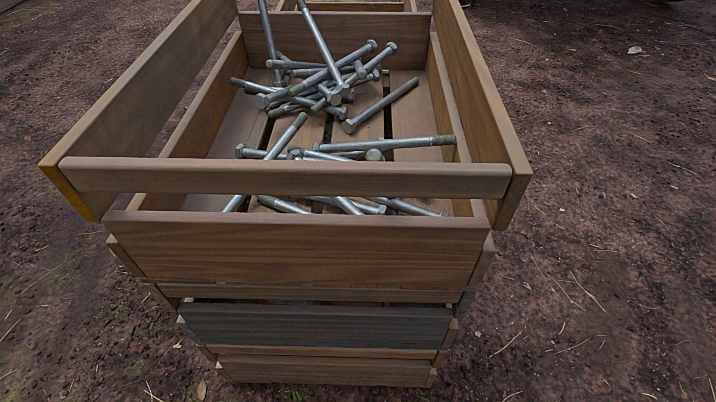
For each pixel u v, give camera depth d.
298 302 0.513
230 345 0.482
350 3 1.042
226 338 0.460
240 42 0.596
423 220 0.286
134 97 0.329
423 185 0.248
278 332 0.442
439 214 0.390
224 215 0.290
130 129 0.324
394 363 0.520
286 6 0.919
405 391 0.600
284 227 0.287
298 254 0.314
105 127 0.293
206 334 0.452
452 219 0.286
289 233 0.293
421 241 0.295
